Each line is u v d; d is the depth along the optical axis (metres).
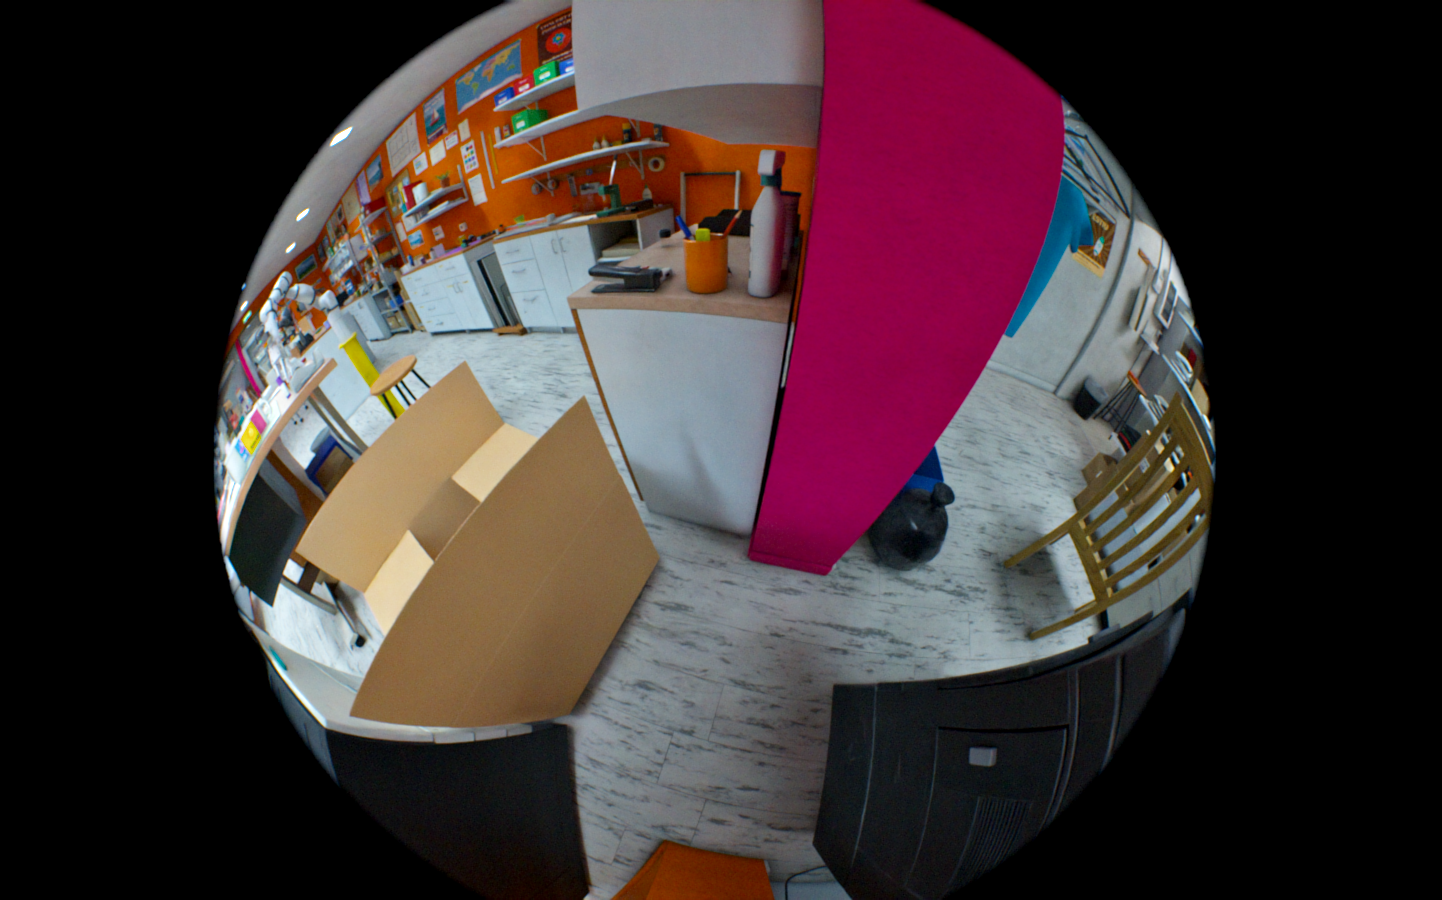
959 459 1.381
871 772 0.398
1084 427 1.563
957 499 1.225
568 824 0.437
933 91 0.123
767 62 0.171
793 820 0.517
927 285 0.299
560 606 0.590
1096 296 1.068
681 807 0.562
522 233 1.638
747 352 0.553
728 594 1.020
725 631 0.937
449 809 0.174
